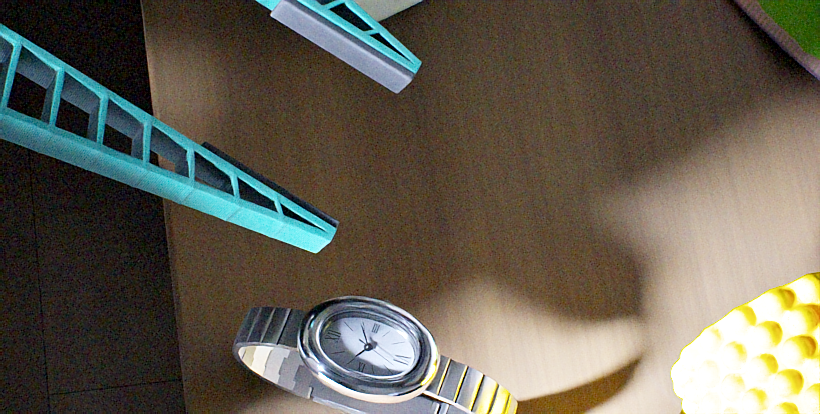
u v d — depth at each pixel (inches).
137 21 63.02
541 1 22.99
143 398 57.68
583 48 22.75
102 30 62.81
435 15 22.84
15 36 16.33
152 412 57.51
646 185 22.04
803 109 22.55
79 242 59.67
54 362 58.01
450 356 21.06
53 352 58.14
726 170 22.17
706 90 22.60
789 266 21.71
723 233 21.84
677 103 22.51
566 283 21.49
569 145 22.21
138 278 59.27
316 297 21.27
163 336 58.52
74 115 61.48
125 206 60.25
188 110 22.16
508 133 22.23
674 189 22.04
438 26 22.78
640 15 22.98
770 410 18.82
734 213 21.95
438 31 22.75
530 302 21.37
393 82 17.76
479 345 21.13
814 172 22.22
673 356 21.19
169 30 22.58
